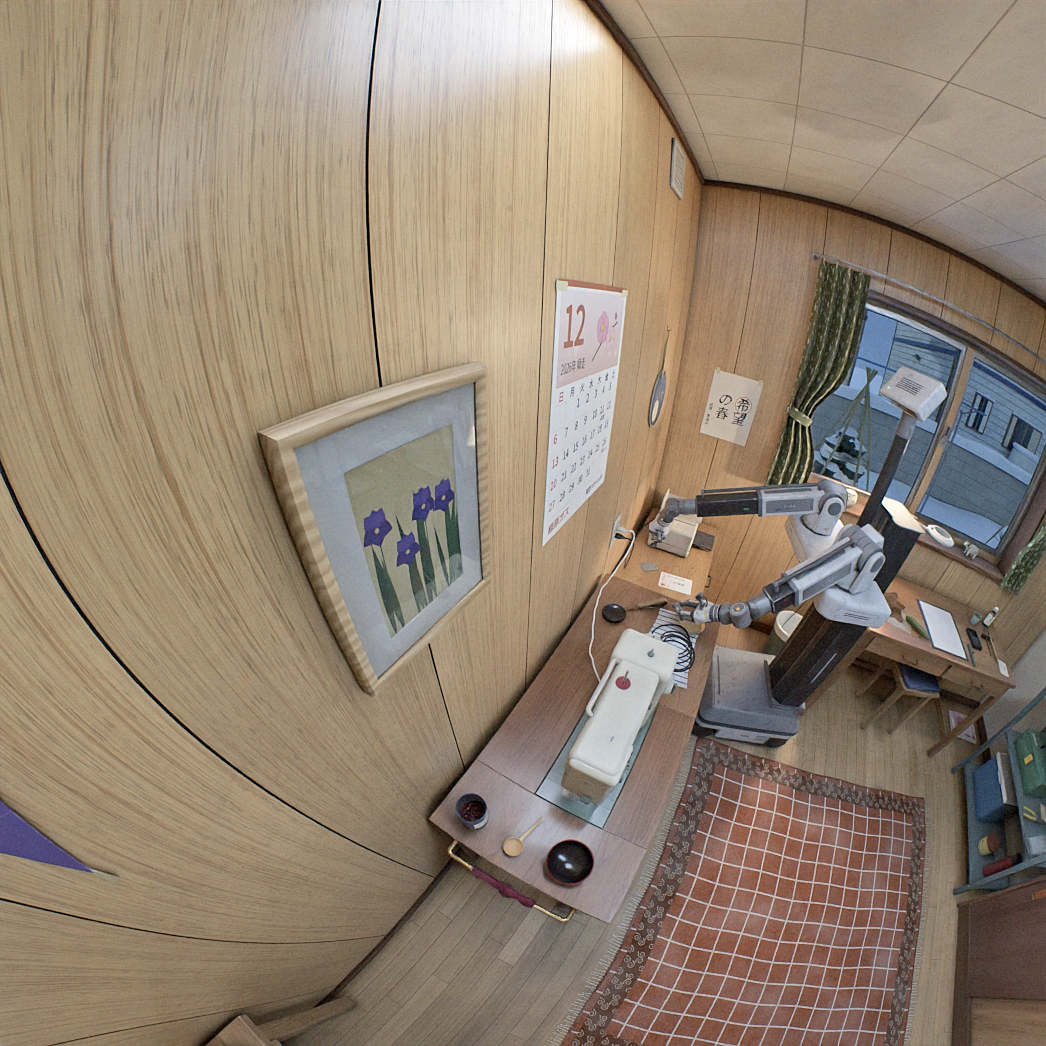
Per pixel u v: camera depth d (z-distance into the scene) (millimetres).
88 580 148
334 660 392
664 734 944
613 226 636
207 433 210
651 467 1815
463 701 747
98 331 116
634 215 706
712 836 1203
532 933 920
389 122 207
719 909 920
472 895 1045
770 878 981
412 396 346
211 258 162
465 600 575
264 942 319
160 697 208
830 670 1262
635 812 763
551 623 1125
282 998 349
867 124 344
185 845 218
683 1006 580
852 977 426
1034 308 493
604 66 377
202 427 205
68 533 131
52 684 117
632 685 784
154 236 120
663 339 1276
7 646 85
